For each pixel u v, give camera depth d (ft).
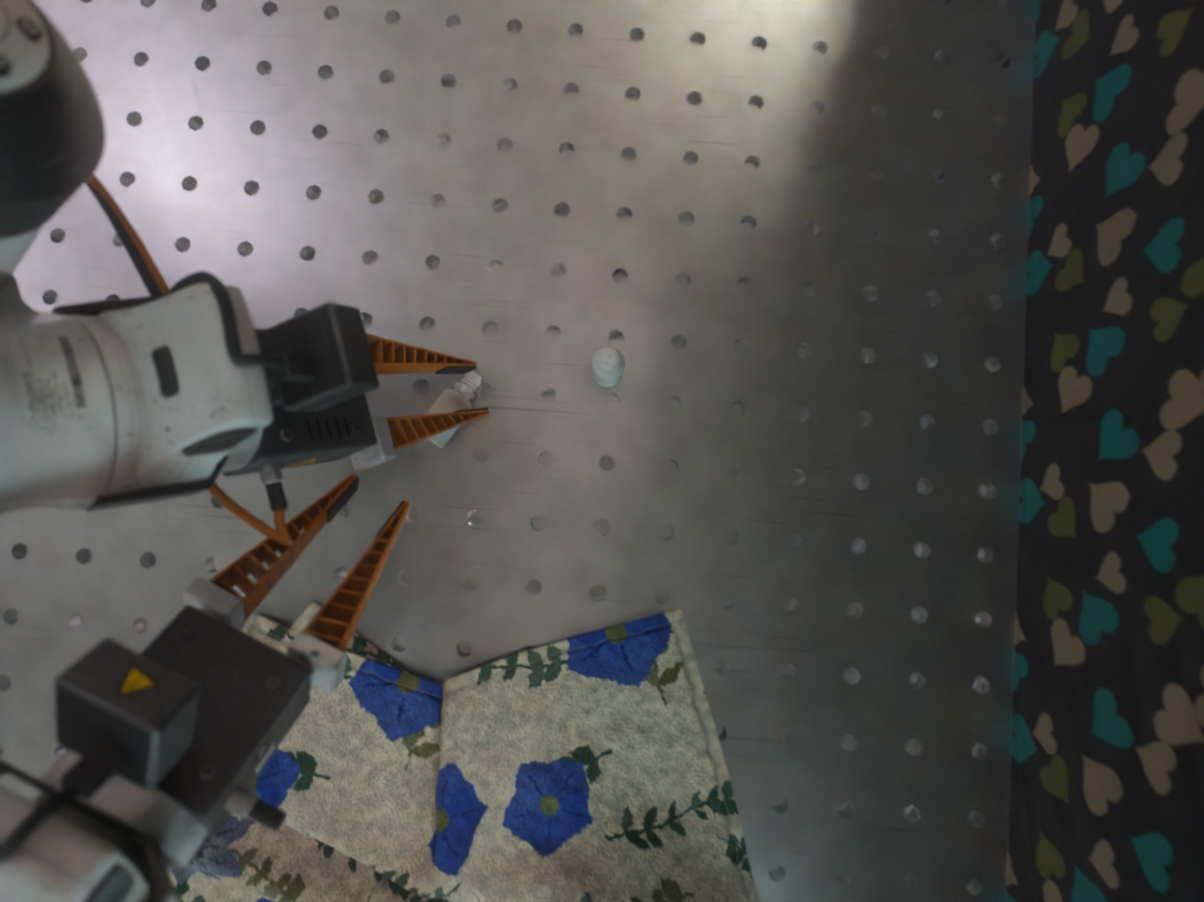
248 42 1.827
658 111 1.821
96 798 0.898
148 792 0.926
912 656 1.738
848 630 1.741
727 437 1.769
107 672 0.821
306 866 1.646
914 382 1.780
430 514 1.754
